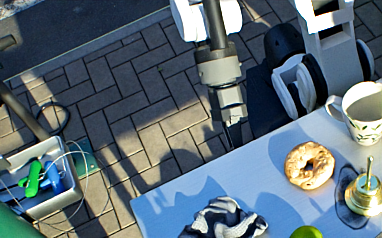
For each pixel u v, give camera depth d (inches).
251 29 90.68
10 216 35.18
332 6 49.61
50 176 41.25
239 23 39.94
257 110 73.69
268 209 35.46
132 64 91.21
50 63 94.35
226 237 33.75
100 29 96.56
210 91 40.57
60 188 40.63
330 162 35.12
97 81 90.45
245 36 90.10
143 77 89.20
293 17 90.45
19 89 92.47
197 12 38.59
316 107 56.53
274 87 70.76
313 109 56.10
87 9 99.80
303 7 47.03
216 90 39.71
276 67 69.66
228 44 38.40
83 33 96.77
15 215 36.06
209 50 38.96
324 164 35.13
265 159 37.40
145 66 90.33
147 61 90.82
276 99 74.10
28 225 37.56
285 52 68.47
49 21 99.86
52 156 43.39
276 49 69.55
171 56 90.51
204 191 36.92
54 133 86.35
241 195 36.30
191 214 36.20
